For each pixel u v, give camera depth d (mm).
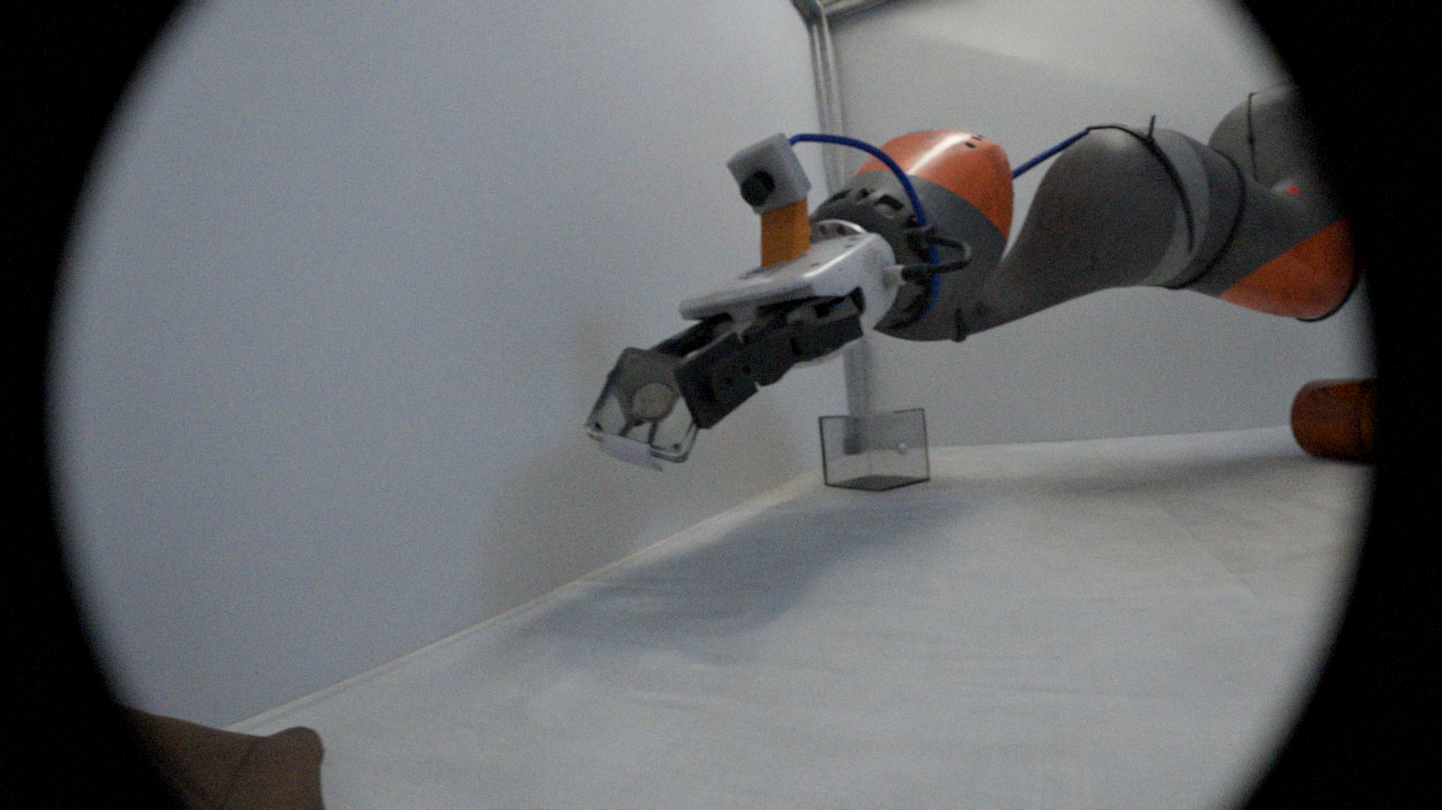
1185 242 415
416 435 264
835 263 288
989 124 846
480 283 303
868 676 197
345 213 238
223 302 193
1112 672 175
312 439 221
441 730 181
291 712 193
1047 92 804
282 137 214
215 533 186
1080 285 451
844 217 369
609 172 413
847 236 346
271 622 199
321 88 228
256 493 200
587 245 385
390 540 247
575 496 356
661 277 465
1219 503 360
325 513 223
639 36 462
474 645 255
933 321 450
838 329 262
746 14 686
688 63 537
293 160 218
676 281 485
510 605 304
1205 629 191
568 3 382
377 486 244
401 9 264
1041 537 343
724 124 598
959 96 863
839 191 384
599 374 386
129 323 165
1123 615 216
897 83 906
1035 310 467
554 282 354
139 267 168
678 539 435
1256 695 141
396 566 248
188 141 181
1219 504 358
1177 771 121
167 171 175
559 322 355
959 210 381
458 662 237
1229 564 249
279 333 212
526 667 229
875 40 918
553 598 318
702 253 531
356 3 242
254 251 204
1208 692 151
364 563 235
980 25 840
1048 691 171
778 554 368
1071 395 815
